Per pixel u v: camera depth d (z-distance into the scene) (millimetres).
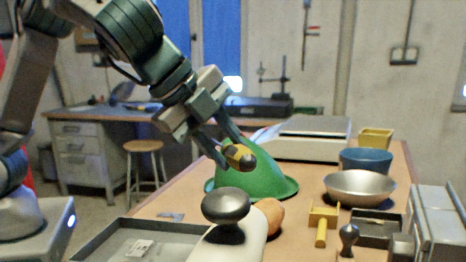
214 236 335
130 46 492
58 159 3486
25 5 709
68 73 3852
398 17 2790
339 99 2926
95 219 3246
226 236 332
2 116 825
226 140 995
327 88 3134
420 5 2721
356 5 2573
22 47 752
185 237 797
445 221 457
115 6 480
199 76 548
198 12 3274
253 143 993
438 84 2876
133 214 919
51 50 779
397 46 2863
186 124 552
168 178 3967
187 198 998
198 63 3436
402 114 3034
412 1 2699
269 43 3139
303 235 798
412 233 493
